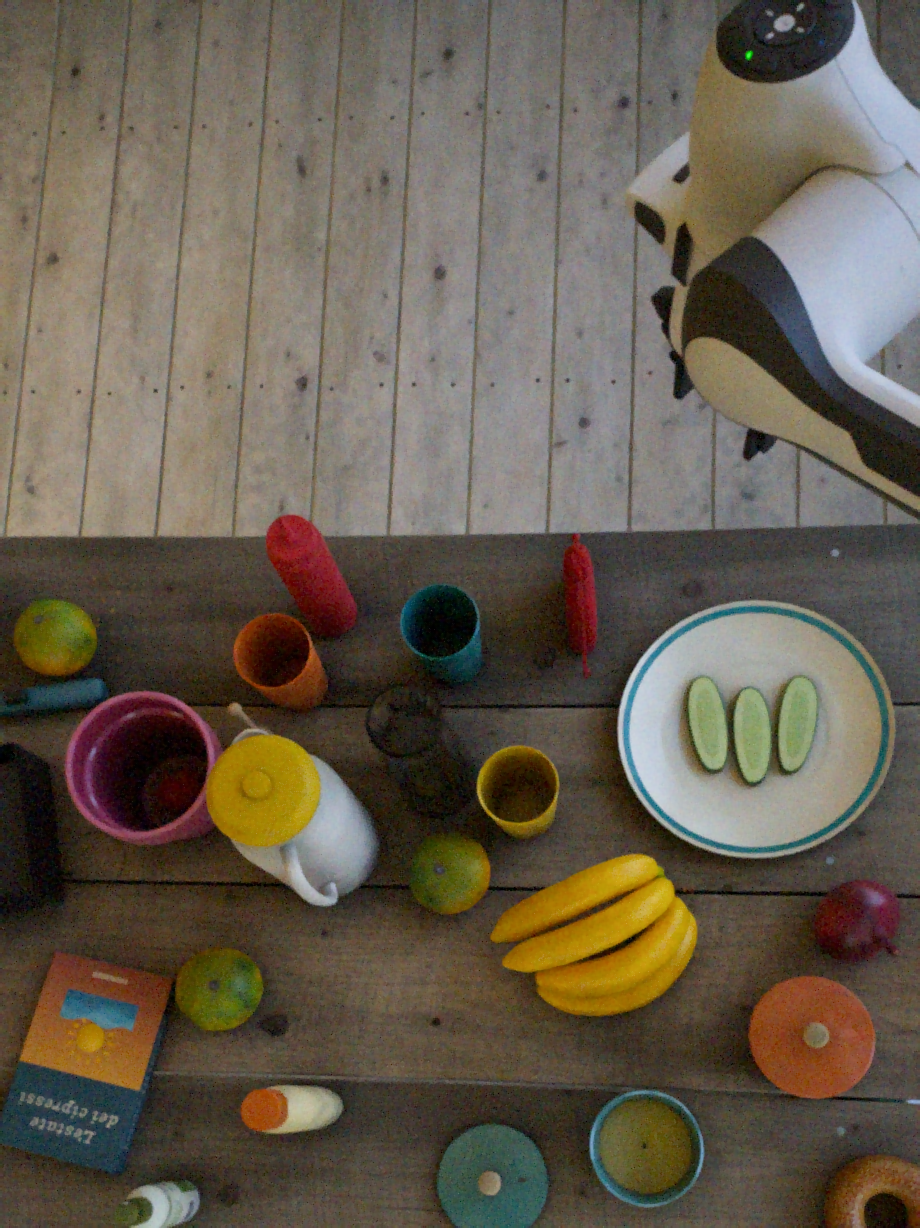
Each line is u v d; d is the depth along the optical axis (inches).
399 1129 45.36
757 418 26.90
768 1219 43.32
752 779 45.91
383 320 85.69
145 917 48.10
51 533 85.32
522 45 88.76
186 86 91.26
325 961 46.94
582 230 85.34
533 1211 43.92
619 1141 42.59
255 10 91.88
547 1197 44.29
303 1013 46.63
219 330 86.99
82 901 48.52
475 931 46.52
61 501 85.72
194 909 47.94
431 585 45.26
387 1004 46.34
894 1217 42.89
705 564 48.40
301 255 87.44
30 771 47.71
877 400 25.17
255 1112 39.56
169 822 48.30
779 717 46.29
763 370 25.68
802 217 25.54
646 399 82.33
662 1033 44.98
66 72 92.66
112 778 46.84
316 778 38.91
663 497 80.83
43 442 86.78
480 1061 45.52
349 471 83.75
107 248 89.53
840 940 42.67
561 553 49.18
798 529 48.25
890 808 45.69
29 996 47.98
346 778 48.32
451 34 89.61
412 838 47.53
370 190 87.82
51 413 87.17
